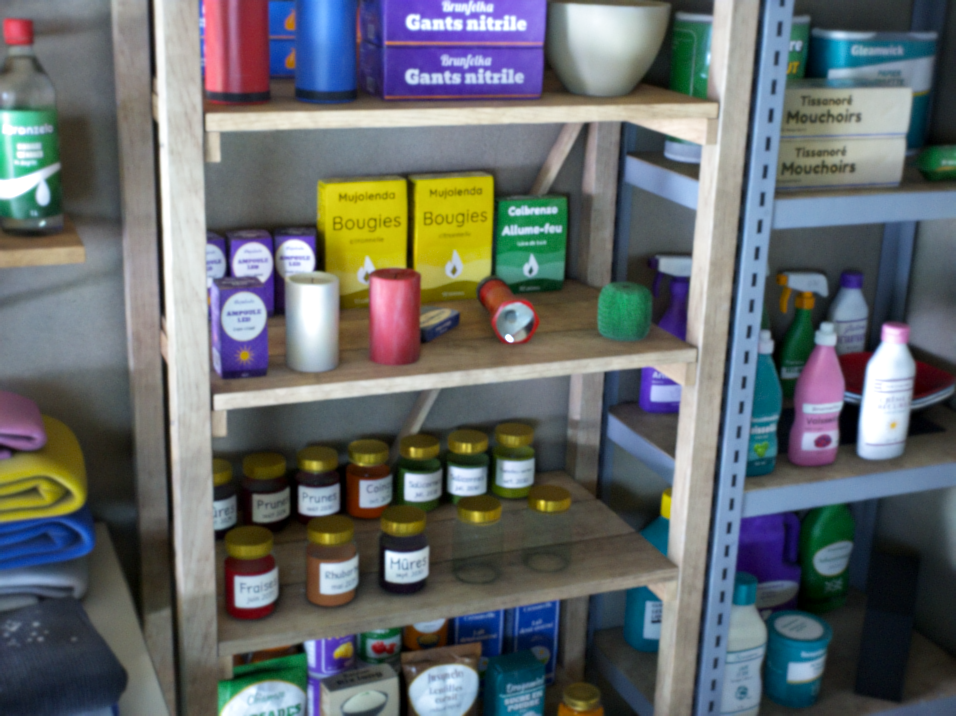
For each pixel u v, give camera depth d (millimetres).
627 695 2343
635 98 1816
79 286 1955
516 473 2206
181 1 1502
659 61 2198
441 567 1986
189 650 1746
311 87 1656
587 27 1756
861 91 1926
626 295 1903
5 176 1728
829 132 1927
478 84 1731
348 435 2188
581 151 2193
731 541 2032
